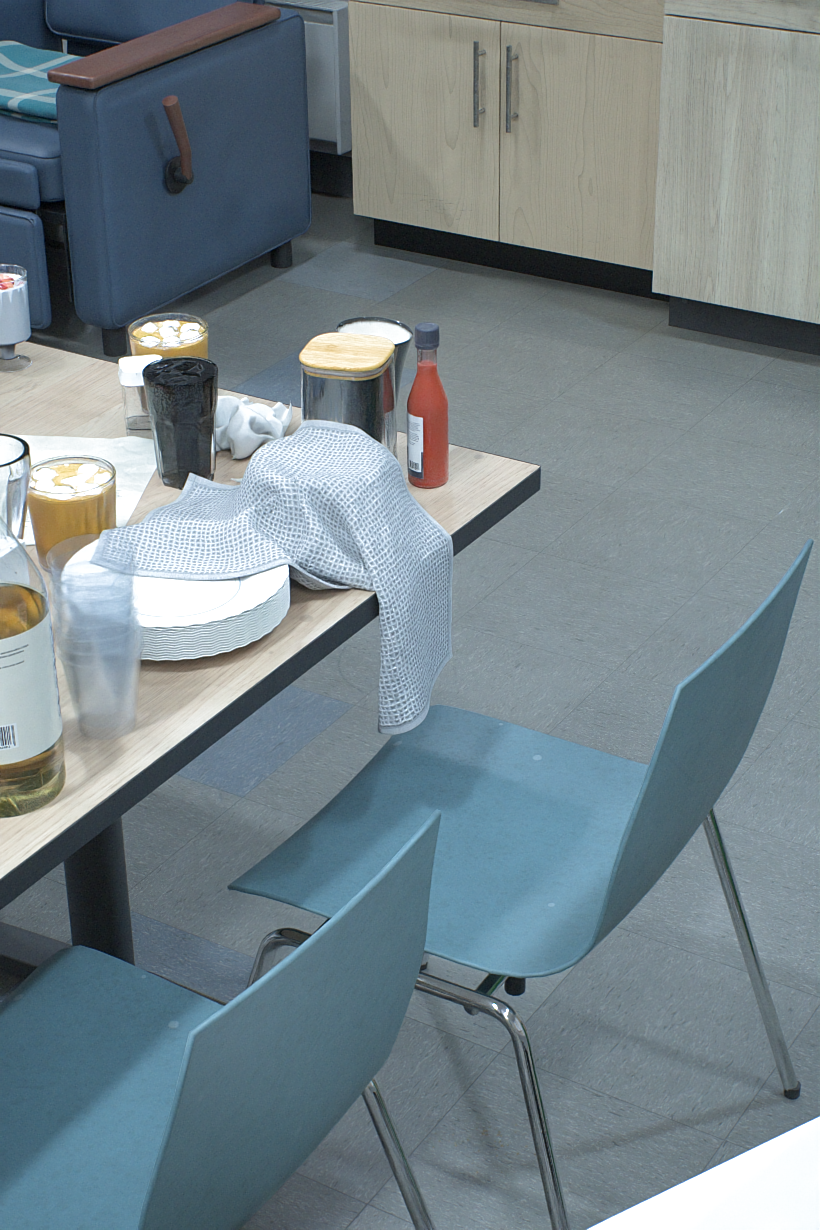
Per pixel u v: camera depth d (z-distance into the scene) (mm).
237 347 4815
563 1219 2198
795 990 2853
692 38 4489
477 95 4910
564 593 3806
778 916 2992
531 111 4896
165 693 2085
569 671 3573
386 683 2282
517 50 4851
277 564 2192
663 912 3003
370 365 2344
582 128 4847
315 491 2256
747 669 2140
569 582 3841
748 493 4142
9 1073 2051
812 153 4455
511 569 3887
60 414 2663
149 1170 1942
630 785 2457
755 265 4628
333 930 1670
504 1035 2782
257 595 2149
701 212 4642
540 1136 2172
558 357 4741
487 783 2467
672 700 1967
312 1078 1783
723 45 4460
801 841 3146
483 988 2189
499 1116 2652
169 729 2028
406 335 2500
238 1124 1688
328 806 2447
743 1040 2768
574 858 2345
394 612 2260
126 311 4698
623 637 3669
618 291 5079
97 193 4547
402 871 1756
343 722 3444
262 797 3262
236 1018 1592
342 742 3393
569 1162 2582
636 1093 2685
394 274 5203
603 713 3458
